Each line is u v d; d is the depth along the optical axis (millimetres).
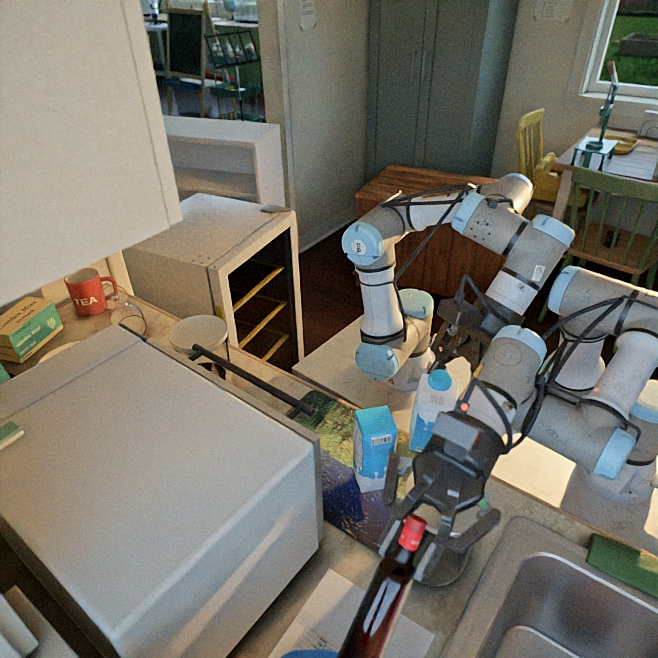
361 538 801
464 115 3157
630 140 2822
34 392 719
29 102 386
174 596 512
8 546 806
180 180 2879
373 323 985
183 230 1823
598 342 805
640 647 752
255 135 2570
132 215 490
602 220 2291
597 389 662
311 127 3155
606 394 648
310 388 1079
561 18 3000
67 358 778
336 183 3571
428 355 1164
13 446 641
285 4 2632
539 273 745
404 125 3434
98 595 491
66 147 419
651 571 730
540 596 827
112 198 467
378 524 820
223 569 569
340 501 855
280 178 2862
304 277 3215
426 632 693
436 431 508
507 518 827
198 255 1672
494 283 776
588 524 816
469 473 566
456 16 2921
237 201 2021
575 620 807
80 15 394
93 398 707
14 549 753
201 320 1023
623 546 779
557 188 2870
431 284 2878
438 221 896
